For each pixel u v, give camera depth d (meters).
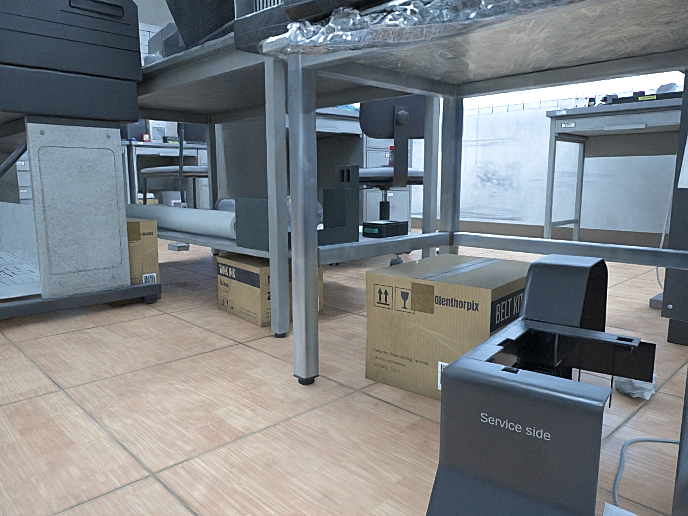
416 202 4.172
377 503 0.636
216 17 1.437
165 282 2.008
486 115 3.642
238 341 1.274
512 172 3.550
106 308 1.604
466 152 3.791
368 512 0.619
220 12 1.408
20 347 1.232
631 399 0.935
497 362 0.613
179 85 1.525
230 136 2.634
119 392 0.970
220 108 2.405
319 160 3.028
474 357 0.558
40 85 1.361
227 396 0.951
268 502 0.639
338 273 2.193
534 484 0.486
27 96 1.344
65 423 0.847
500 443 0.501
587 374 1.055
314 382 1.016
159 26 5.487
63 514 0.617
